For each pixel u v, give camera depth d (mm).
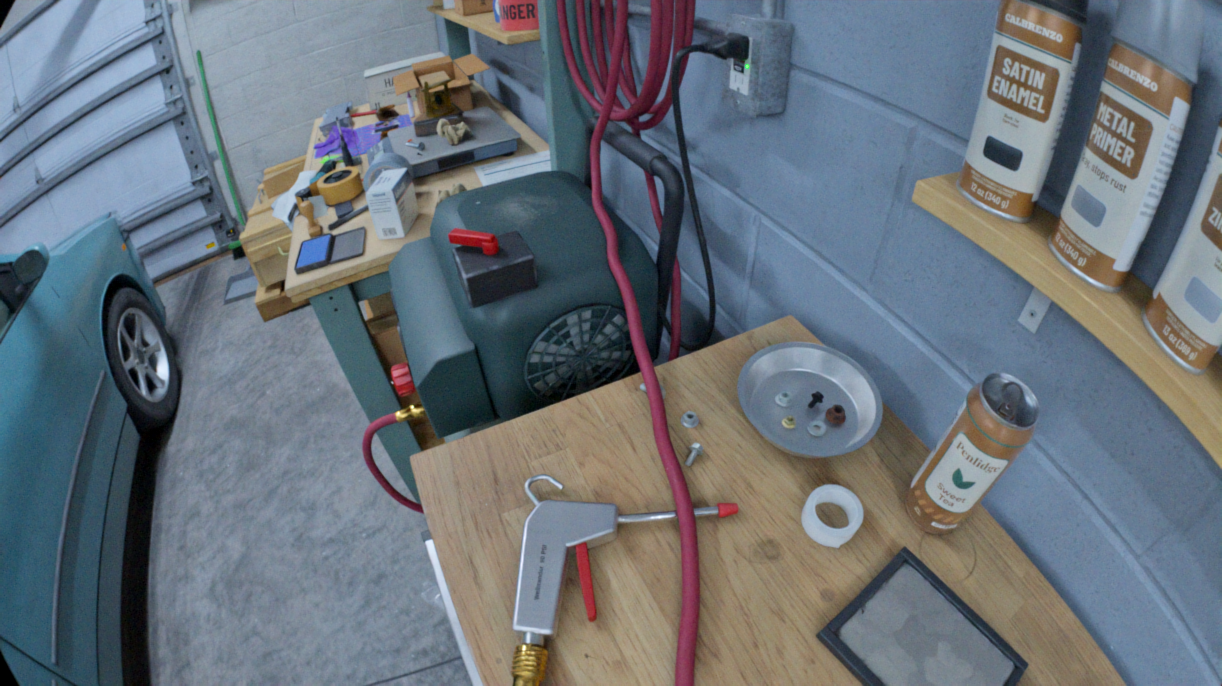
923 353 482
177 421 1671
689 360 578
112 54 1544
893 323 512
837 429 484
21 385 713
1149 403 251
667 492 455
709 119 692
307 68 2376
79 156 1756
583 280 612
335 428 1681
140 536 1256
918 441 481
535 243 651
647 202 958
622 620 368
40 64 1241
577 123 949
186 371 1893
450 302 673
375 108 1648
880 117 433
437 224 729
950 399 461
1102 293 227
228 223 2559
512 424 516
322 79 2462
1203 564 192
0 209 1458
